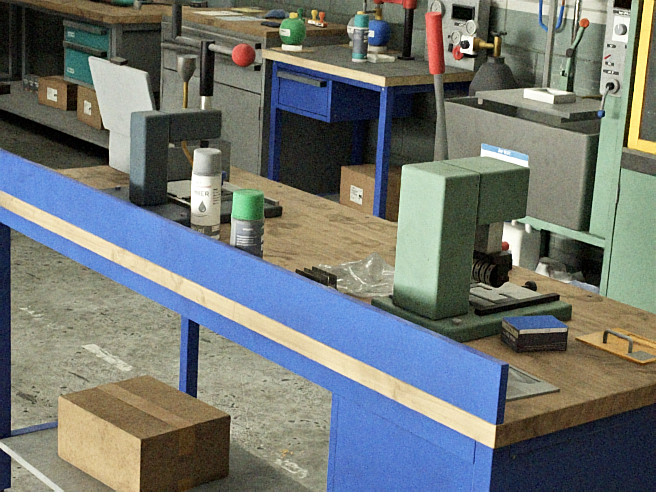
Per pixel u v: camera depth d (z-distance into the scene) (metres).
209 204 3.157
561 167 5.022
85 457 3.617
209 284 2.825
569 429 2.385
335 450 2.721
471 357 2.246
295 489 3.602
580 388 2.404
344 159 6.939
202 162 3.134
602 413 2.380
